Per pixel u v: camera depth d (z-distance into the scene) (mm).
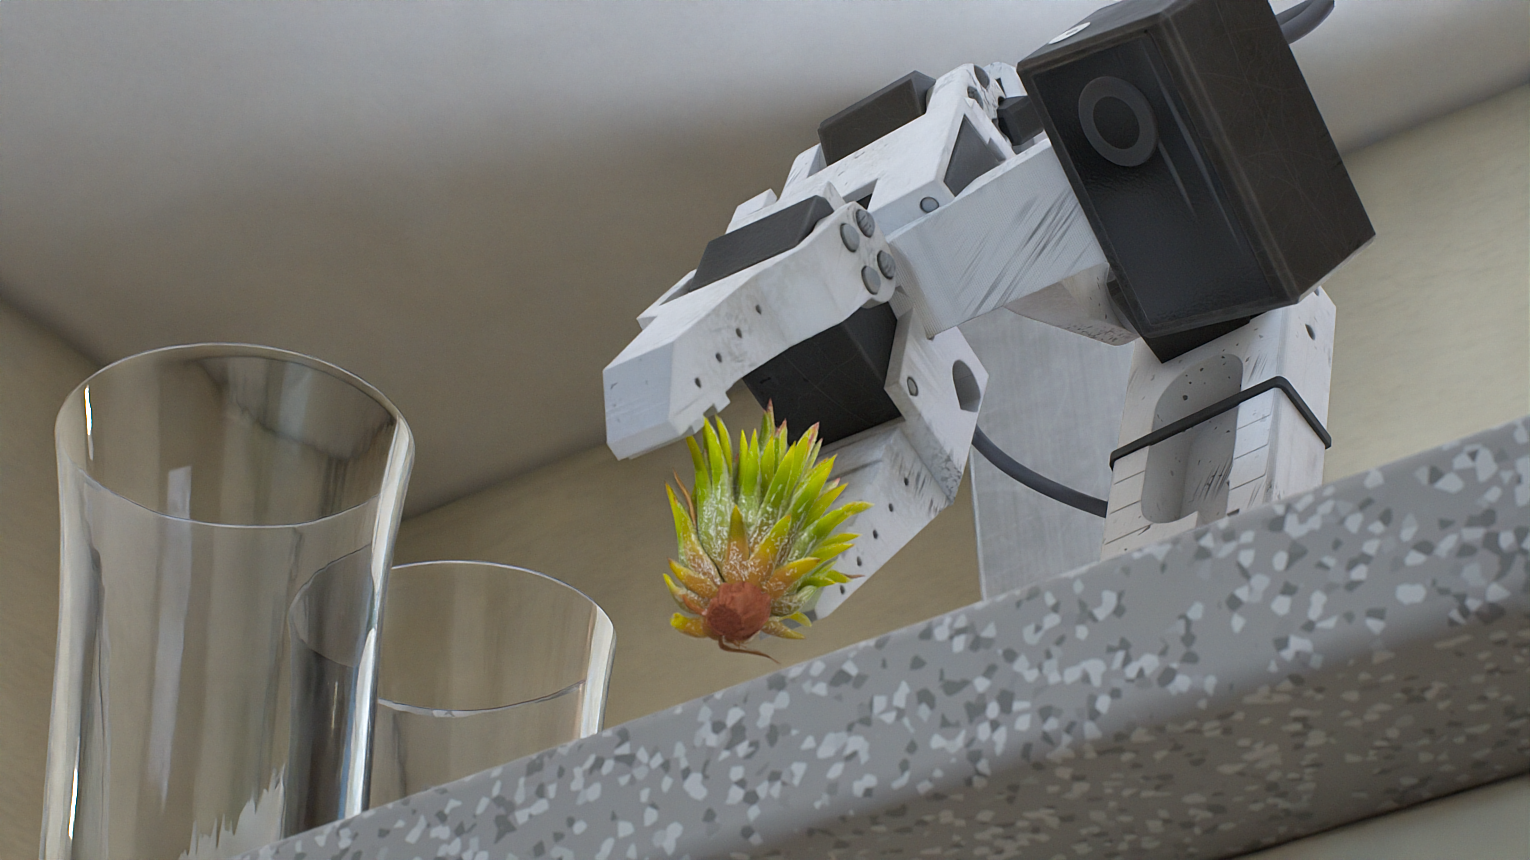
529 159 3448
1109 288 796
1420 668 393
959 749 416
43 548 3536
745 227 624
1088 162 616
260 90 3326
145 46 3257
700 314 572
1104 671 409
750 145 3444
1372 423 3306
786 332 589
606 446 3942
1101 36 599
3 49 3251
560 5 3231
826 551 554
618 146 3435
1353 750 412
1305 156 604
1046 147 625
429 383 3815
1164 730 405
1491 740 412
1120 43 595
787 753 432
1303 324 789
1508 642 389
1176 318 620
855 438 624
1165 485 776
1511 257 3311
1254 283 601
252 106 3348
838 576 562
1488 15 3312
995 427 3203
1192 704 401
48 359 3663
